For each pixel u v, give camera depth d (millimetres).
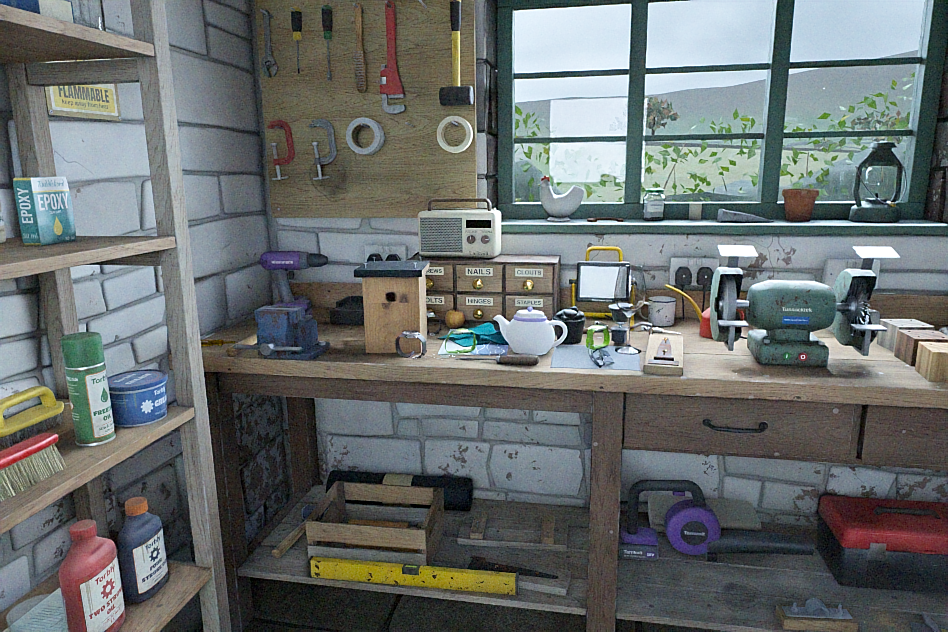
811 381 1513
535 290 2045
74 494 1521
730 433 1600
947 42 2057
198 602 2037
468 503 2262
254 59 2278
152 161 1302
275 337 1655
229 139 2126
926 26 2063
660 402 1617
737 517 2111
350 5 2142
